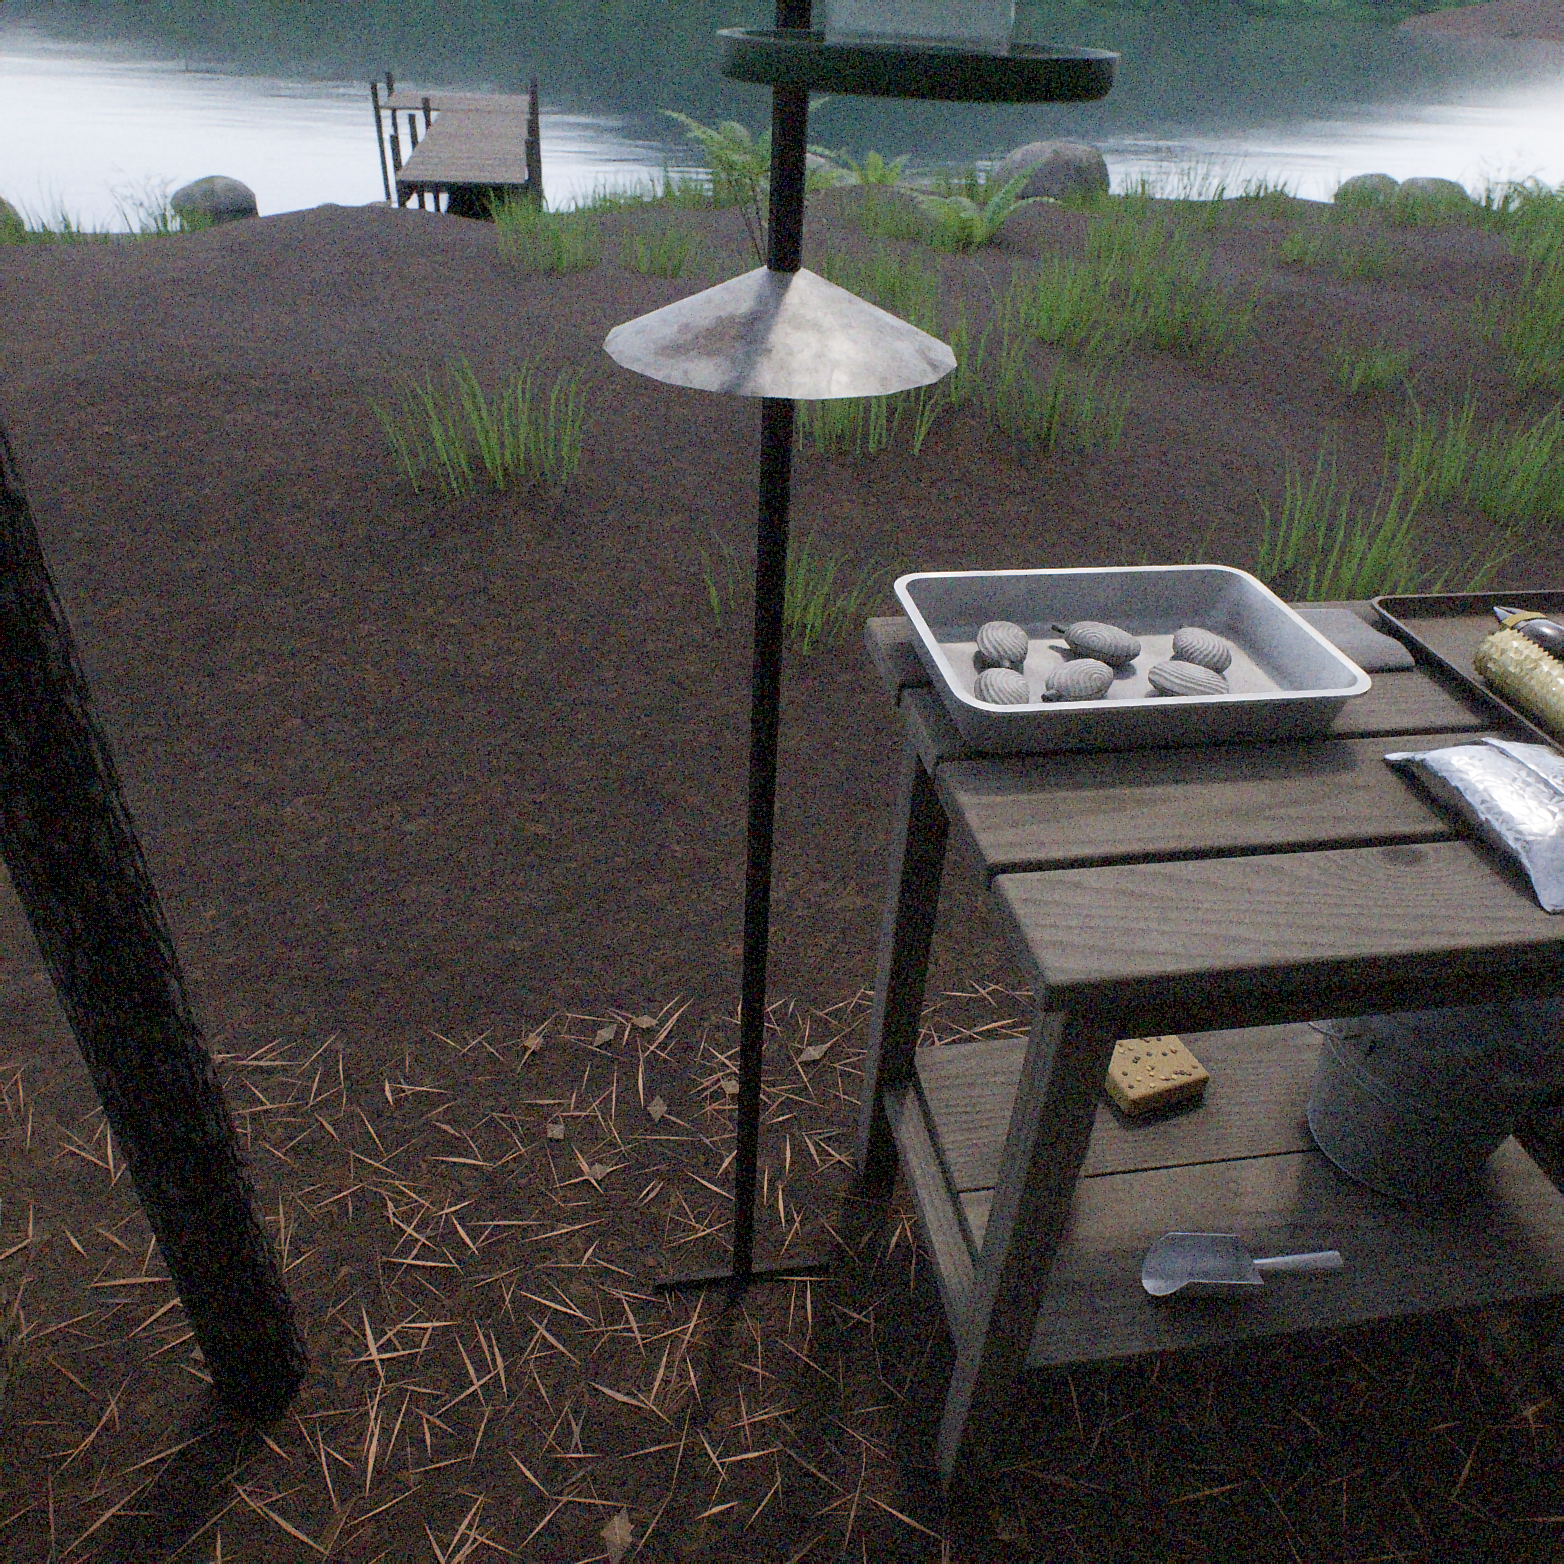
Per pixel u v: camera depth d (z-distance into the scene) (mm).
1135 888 800
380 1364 1256
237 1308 1115
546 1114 1541
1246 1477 1201
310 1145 1484
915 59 397
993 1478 1189
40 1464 1159
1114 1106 1338
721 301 742
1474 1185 1271
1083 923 767
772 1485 1173
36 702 758
